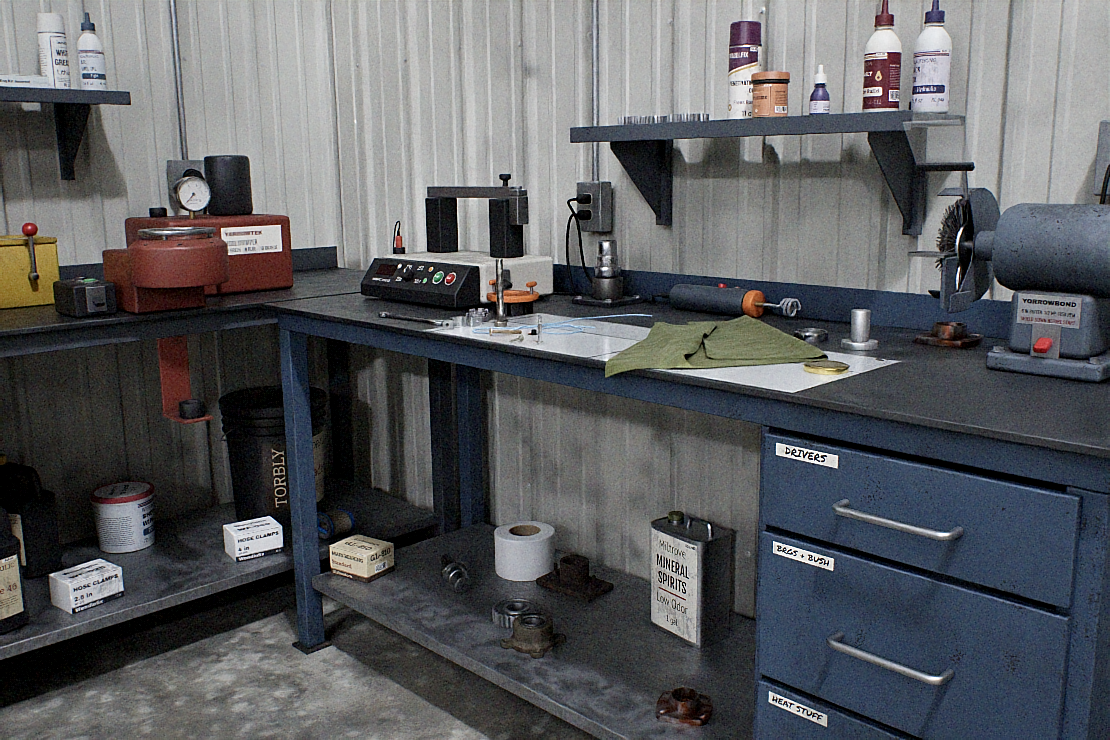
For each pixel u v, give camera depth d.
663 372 1.597
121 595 2.493
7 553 2.283
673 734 1.860
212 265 2.255
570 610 2.386
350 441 3.445
